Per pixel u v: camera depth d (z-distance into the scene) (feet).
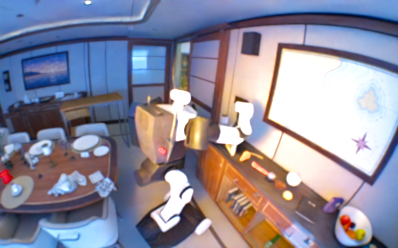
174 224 3.623
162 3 3.321
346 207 1.721
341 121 2.120
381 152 1.317
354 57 1.640
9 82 4.596
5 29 1.396
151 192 5.501
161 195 5.444
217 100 5.899
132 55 9.415
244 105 3.234
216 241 3.778
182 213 4.265
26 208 1.331
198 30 6.463
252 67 4.272
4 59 3.746
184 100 2.522
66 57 6.916
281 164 3.660
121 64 9.368
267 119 3.902
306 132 2.902
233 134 2.395
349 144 1.963
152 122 2.044
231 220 4.235
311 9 2.110
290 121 3.288
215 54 5.732
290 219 2.163
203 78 7.061
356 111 1.808
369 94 1.524
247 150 4.372
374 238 0.962
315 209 2.172
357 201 1.654
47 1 1.513
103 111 9.957
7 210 0.936
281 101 3.471
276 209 2.545
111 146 4.294
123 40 8.539
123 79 9.884
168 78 11.487
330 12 1.851
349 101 1.926
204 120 2.127
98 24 4.149
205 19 4.855
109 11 3.460
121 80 9.835
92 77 8.599
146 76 10.589
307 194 2.648
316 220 1.944
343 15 1.615
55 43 6.077
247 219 4.258
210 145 4.851
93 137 4.481
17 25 1.698
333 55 2.046
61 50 6.572
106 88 9.461
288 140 3.436
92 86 8.836
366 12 1.099
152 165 2.605
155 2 2.790
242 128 2.526
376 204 1.227
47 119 6.567
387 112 1.215
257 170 3.532
